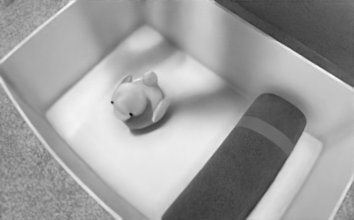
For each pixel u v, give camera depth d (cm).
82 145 47.1
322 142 56.3
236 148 43.8
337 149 47.4
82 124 50.1
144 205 42.3
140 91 46.2
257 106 50.6
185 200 37.0
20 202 34.0
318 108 51.4
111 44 61.7
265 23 65.4
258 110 49.6
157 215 41.4
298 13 58.9
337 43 57.3
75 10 47.1
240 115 58.9
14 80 38.6
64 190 39.7
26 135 44.4
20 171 38.7
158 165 48.5
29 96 43.2
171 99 58.5
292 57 48.0
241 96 61.9
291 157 54.0
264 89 57.2
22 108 32.8
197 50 62.9
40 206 35.4
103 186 37.7
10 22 60.8
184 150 51.6
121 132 51.2
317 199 38.0
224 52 57.7
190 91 60.6
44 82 46.2
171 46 67.1
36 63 42.7
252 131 46.1
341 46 57.2
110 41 60.9
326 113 50.9
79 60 53.8
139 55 63.8
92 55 57.1
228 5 68.2
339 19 53.8
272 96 51.6
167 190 45.4
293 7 58.8
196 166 49.9
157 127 53.7
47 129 39.3
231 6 67.9
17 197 34.4
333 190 35.7
